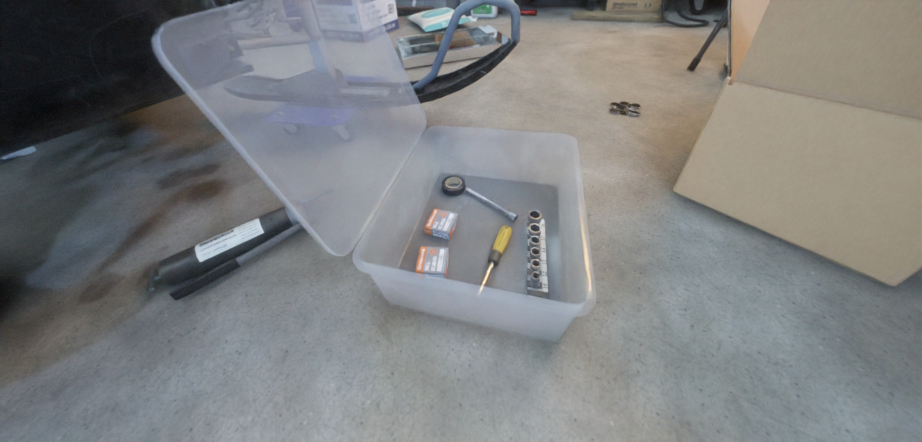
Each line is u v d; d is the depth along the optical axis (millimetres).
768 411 400
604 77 1270
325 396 451
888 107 431
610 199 721
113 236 749
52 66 389
